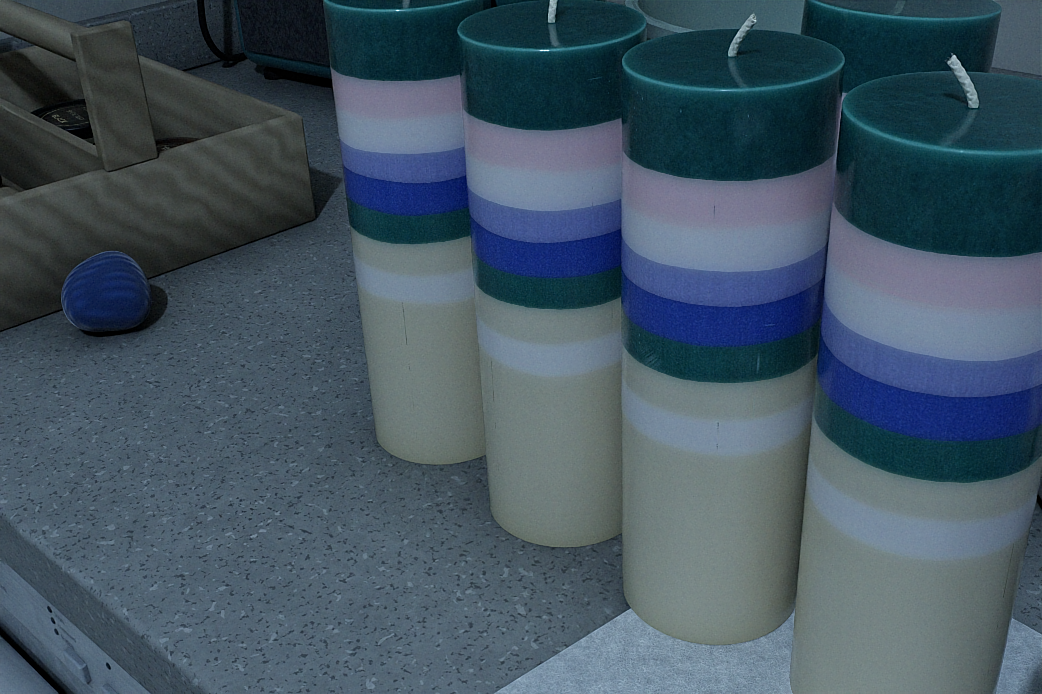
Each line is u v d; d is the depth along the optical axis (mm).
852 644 359
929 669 353
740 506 392
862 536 340
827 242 365
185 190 707
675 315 363
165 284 704
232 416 573
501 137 399
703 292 355
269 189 746
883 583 343
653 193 350
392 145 459
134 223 691
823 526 353
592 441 454
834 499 344
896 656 353
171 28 1071
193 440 556
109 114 660
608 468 463
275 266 719
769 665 412
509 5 430
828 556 355
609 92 391
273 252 737
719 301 355
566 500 465
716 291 354
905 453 320
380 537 488
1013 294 293
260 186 741
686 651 419
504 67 386
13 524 509
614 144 401
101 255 649
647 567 419
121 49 652
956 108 303
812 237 354
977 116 297
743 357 364
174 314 669
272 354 625
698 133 332
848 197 307
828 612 363
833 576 355
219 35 1108
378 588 460
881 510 332
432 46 441
